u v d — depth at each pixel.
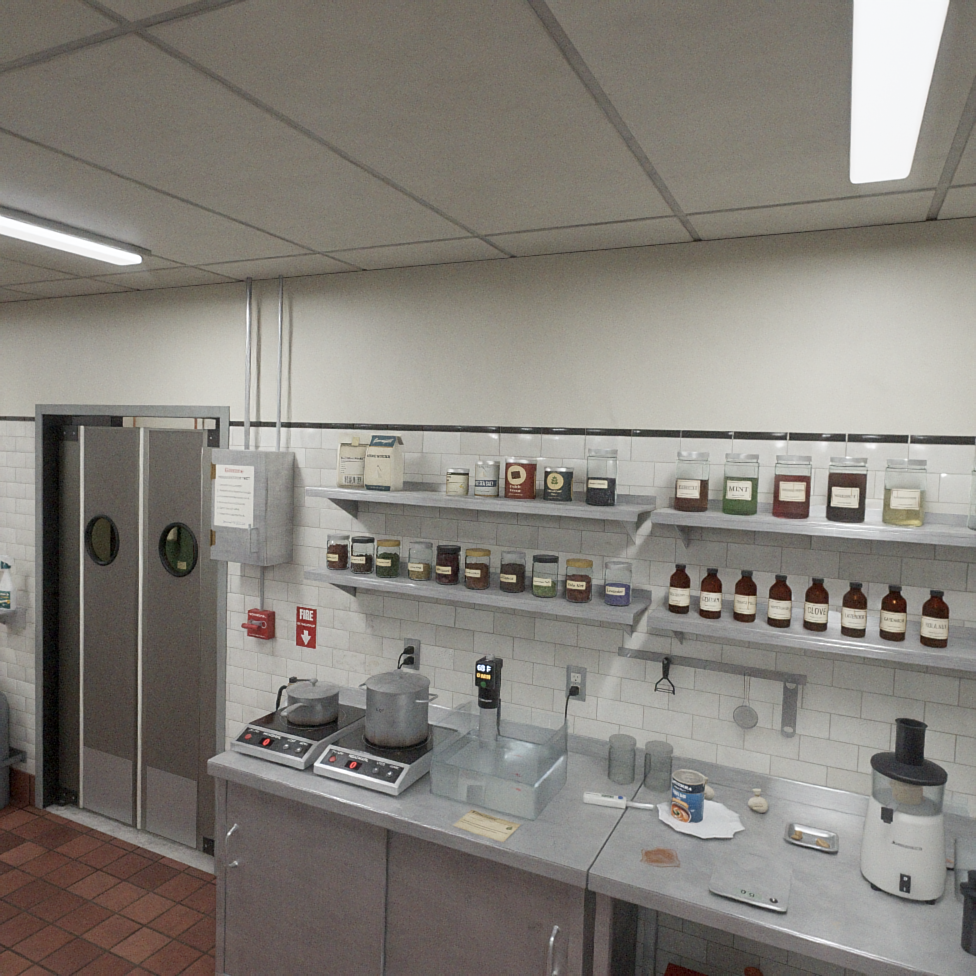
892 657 1.838
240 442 3.060
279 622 3.002
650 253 2.299
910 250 1.994
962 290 1.945
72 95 1.396
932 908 1.663
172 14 1.126
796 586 2.145
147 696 3.471
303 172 1.762
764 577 2.183
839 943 1.534
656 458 2.310
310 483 2.908
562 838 1.909
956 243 1.948
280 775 2.213
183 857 3.335
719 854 1.825
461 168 1.703
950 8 1.038
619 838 1.918
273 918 2.253
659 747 2.196
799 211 1.927
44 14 1.127
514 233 2.221
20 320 3.668
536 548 2.498
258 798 2.262
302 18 1.115
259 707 3.065
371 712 2.276
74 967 2.630
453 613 2.647
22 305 3.657
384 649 2.782
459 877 1.986
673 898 1.677
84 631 3.652
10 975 2.581
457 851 1.986
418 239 2.312
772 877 1.733
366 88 1.330
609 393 2.371
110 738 3.596
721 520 2.007
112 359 3.386
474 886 1.967
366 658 2.820
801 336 2.119
